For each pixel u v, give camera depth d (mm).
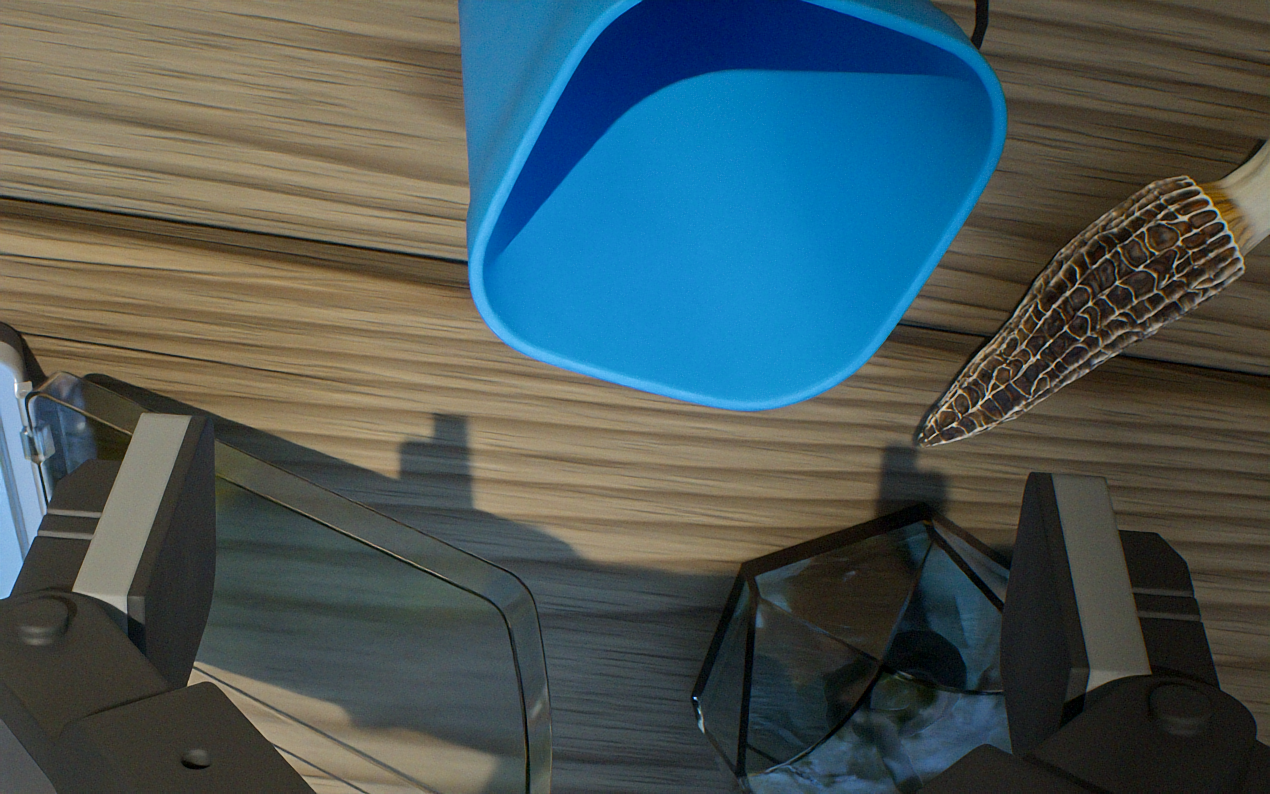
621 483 524
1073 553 239
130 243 479
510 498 524
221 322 489
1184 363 518
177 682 257
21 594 233
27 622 227
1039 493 248
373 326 492
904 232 373
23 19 442
